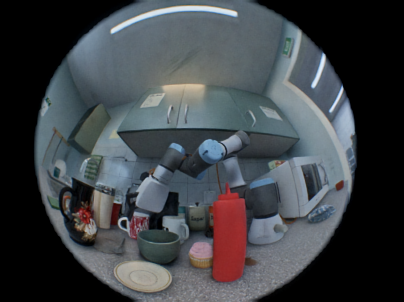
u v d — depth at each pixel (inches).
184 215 17.21
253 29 11.62
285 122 22.08
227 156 16.07
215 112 20.94
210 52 28.03
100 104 29.59
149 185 9.83
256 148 24.19
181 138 20.67
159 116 19.86
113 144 30.90
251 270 2.04
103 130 35.63
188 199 22.51
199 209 16.92
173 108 21.18
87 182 20.92
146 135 19.40
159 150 25.08
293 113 24.34
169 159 11.84
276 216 6.64
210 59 31.32
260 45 18.61
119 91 40.44
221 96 25.83
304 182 7.76
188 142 22.00
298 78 24.14
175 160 12.13
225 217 4.31
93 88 30.30
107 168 25.30
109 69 25.40
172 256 4.15
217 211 4.82
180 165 12.28
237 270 2.10
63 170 12.66
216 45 24.46
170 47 25.11
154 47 23.60
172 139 20.94
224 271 2.25
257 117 21.27
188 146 23.46
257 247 5.02
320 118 11.01
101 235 4.06
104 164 25.97
